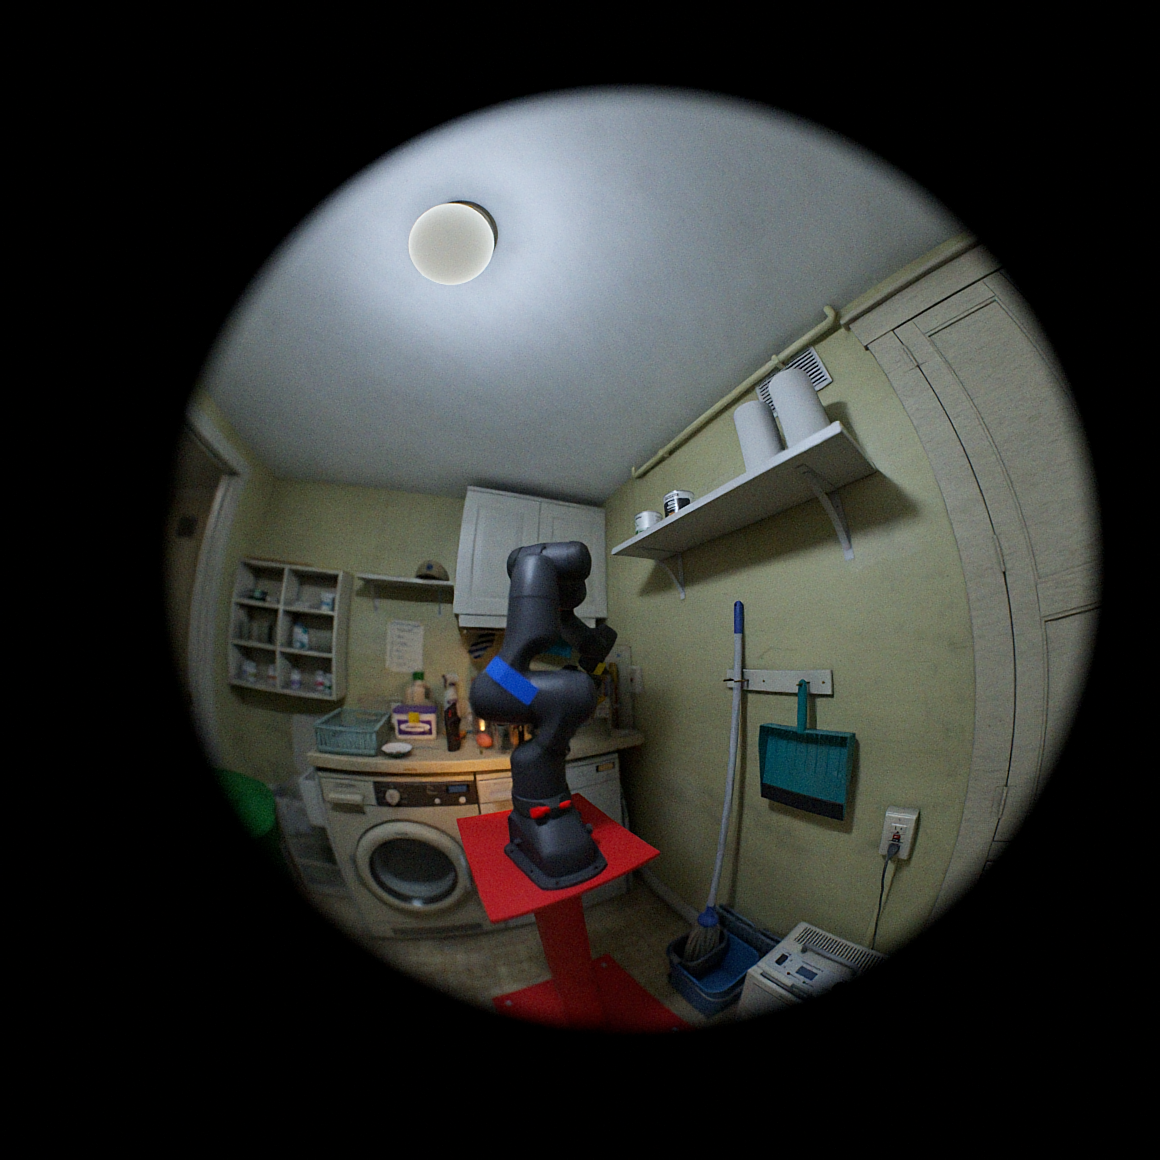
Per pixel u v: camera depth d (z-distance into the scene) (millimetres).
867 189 208
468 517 1326
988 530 303
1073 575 149
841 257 400
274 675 751
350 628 1121
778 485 609
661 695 1136
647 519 1063
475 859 346
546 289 551
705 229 408
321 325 416
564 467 1407
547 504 1570
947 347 326
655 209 368
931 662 389
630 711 1295
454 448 1148
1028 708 188
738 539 889
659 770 1078
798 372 544
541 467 1389
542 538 1511
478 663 1458
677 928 673
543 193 313
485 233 332
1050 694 158
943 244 232
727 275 522
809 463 515
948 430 361
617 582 1554
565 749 492
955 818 238
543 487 1586
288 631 860
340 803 520
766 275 504
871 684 493
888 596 492
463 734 1013
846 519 593
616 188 319
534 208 343
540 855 344
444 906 520
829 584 621
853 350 543
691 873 794
